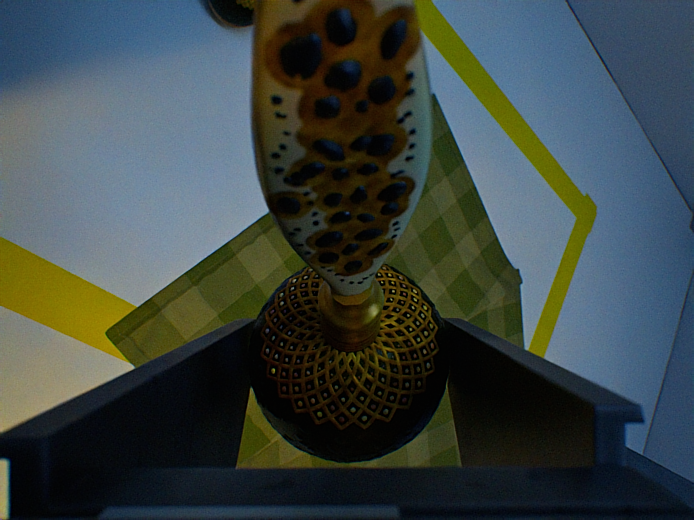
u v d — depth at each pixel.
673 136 0.691
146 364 0.063
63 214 0.287
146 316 0.313
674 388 0.745
